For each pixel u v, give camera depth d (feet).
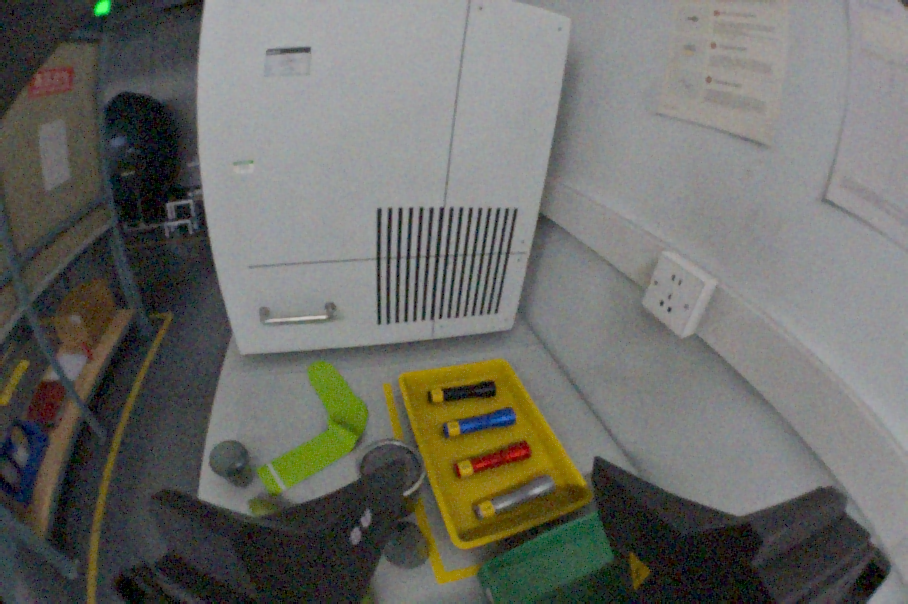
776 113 0.857
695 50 1.138
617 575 1.111
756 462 1.012
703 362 1.367
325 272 1.898
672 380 1.550
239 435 1.536
